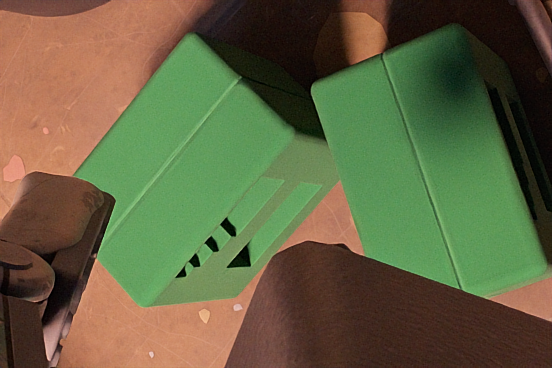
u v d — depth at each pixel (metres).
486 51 0.235
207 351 0.288
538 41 0.254
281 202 0.254
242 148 0.232
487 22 0.265
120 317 0.298
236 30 0.289
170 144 0.238
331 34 0.279
